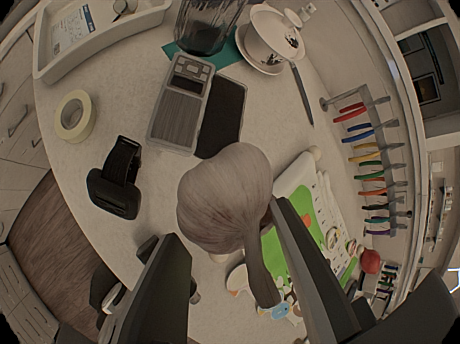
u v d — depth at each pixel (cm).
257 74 24.7
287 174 22.7
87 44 11.4
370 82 23.9
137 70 16.9
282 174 22.8
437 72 78.7
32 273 39.7
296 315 22.1
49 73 9.1
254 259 6.0
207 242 6.7
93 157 14.2
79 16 11.6
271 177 6.9
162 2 15.2
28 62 12.9
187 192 6.6
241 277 19.2
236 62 23.2
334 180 31.1
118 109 15.8
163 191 17.5
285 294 22.4
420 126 16.8
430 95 115.0
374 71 21.8
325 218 26.8
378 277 31.2
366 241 39.6
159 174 17.4
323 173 27.5
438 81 85.1
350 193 34.4
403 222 29.1
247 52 23.3
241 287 19.1
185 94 17.6
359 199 36.9
